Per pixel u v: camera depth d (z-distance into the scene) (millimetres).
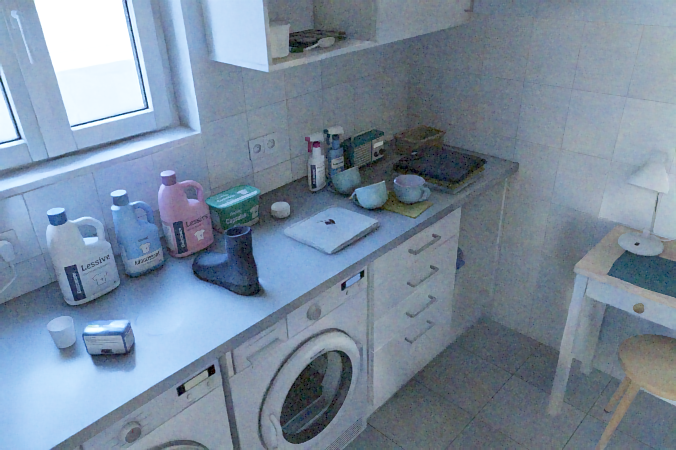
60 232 1468
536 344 2689
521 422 2274
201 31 1785
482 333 2770
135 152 1751
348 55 2313
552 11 2093
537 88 2237
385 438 2220
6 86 1542
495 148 2472
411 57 2609
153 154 1795
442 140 2560
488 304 2839
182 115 1953
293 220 1991
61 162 1678
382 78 2526
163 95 1879
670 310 1786
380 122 2618
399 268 1990
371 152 2417
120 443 1322
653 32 1889
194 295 1596
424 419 2300
